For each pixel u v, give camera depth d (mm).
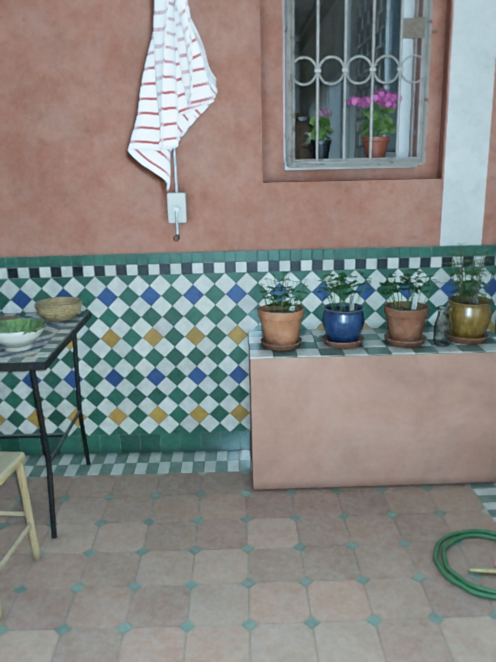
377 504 2623
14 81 2635
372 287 2905
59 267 2856
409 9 2764
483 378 2621
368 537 2402
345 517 2539
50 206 2785
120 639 1925
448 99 2683
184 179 2761
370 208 2810
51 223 2806
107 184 2762
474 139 2732
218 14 2575
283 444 2692
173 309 2921
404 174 2834
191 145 2721
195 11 2571
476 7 2582
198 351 2981
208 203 2792
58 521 2555
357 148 4708
